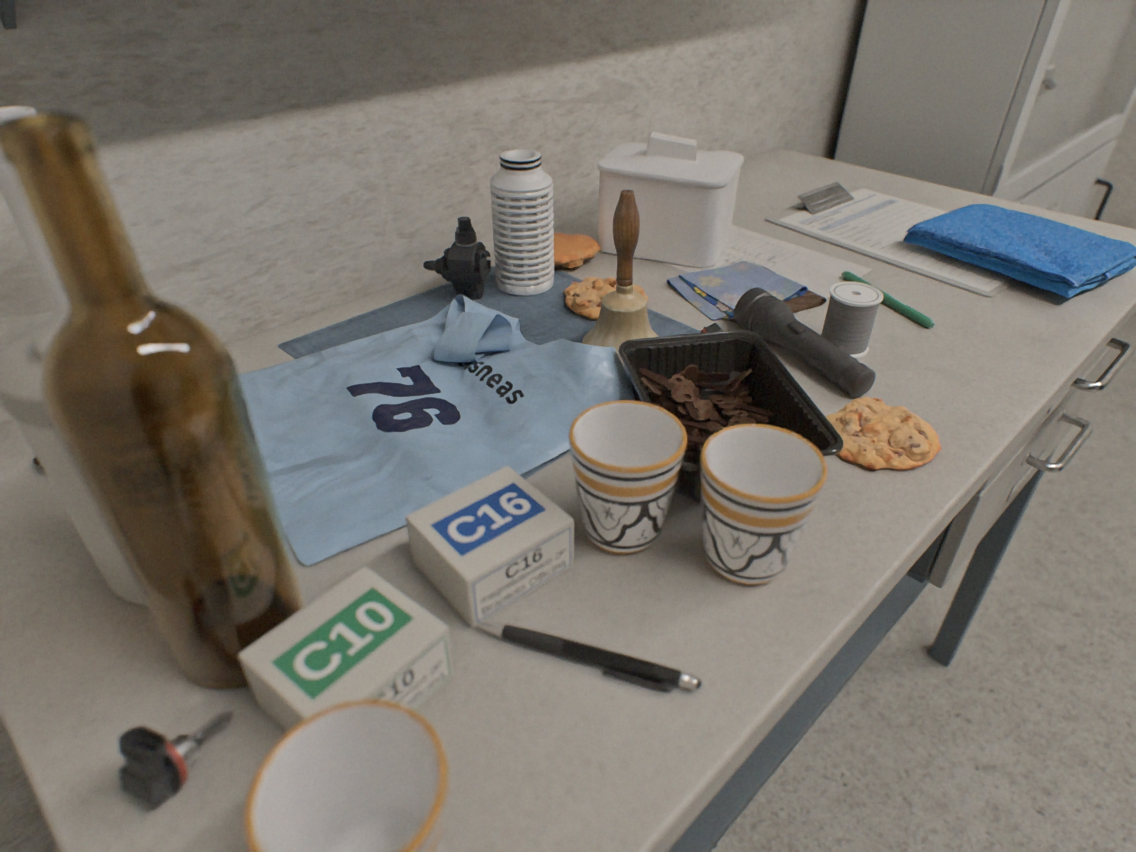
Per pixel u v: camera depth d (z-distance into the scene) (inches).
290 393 27.04
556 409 25.35
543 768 15.87
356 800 14.15
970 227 36.74
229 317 29.94
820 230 40.18
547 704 17.09
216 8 25.18
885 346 30.44
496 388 26.59
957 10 48.19
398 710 13.04
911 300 33.81
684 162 35.55
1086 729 55.06
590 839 14.71
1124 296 34.18
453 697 17.23
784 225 40.86
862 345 29.30
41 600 19.52
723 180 34.01
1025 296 34.17
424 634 16.48
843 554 20.98
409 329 30.49
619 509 19.39
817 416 23.18
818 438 22.96
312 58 28.04
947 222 37.24
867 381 26.91
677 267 36.59
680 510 22.40
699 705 17.10
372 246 33.22
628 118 41.43
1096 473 78.80
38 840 34.07
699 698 17.25
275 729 16.58
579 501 20.51
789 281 33.93
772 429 19.84
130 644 18.40
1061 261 34.40
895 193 45.44
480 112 34.32
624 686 17.49
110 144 24.66
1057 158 58.80
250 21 26.06
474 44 32.64
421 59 31.16
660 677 17.32
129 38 23.85
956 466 24.19
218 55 25.80
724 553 19.37
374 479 23.23
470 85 33.35
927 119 52.01
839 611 19.34
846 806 50.26
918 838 48.68
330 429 25.34
